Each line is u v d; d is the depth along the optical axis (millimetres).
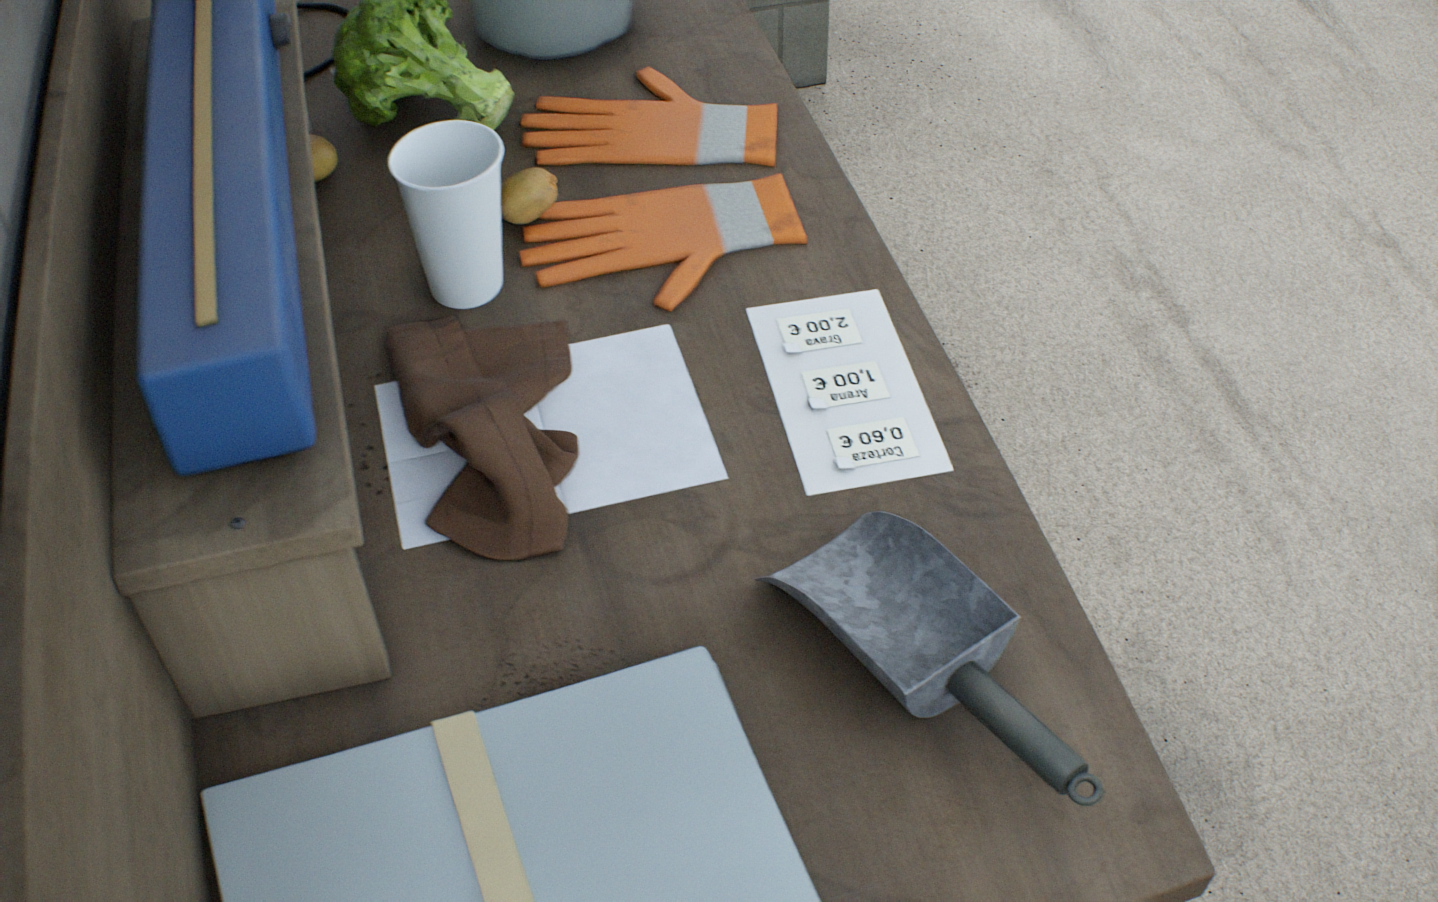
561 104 1382
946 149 2736
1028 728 863
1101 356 2359
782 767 911
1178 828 871
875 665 895
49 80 927
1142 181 2672
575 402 1125
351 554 862
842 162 2709
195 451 820
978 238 2559
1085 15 3074
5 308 776
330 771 894
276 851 855
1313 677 1928
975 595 942
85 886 606
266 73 980
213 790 883
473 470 1067
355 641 920
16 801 559
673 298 1193
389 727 932
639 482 1070
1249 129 2793
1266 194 2651
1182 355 2359
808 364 1148
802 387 1132
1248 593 2030
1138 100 2854
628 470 1078
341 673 940
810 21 2762
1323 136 2784
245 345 785
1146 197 2640
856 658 966
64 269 829
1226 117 2820
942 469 1074
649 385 1136
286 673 924
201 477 853
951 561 951
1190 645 1974
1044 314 2427
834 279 1216
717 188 1289
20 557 648
